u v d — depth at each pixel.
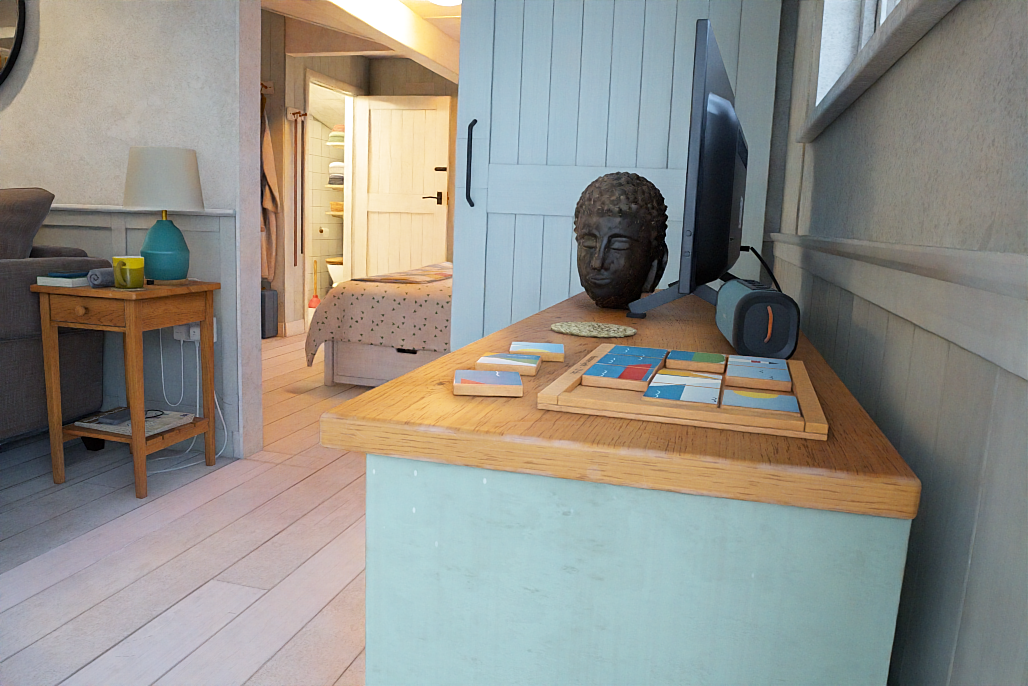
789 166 1.916
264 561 1.872
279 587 1.746
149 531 2.006
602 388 0.563
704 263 0.967
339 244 7.348
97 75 2.569
